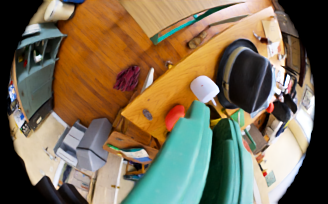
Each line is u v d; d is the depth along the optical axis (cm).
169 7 17.8
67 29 50.8
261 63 11.9
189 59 22.3
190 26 69.4
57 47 52.2
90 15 51.2
